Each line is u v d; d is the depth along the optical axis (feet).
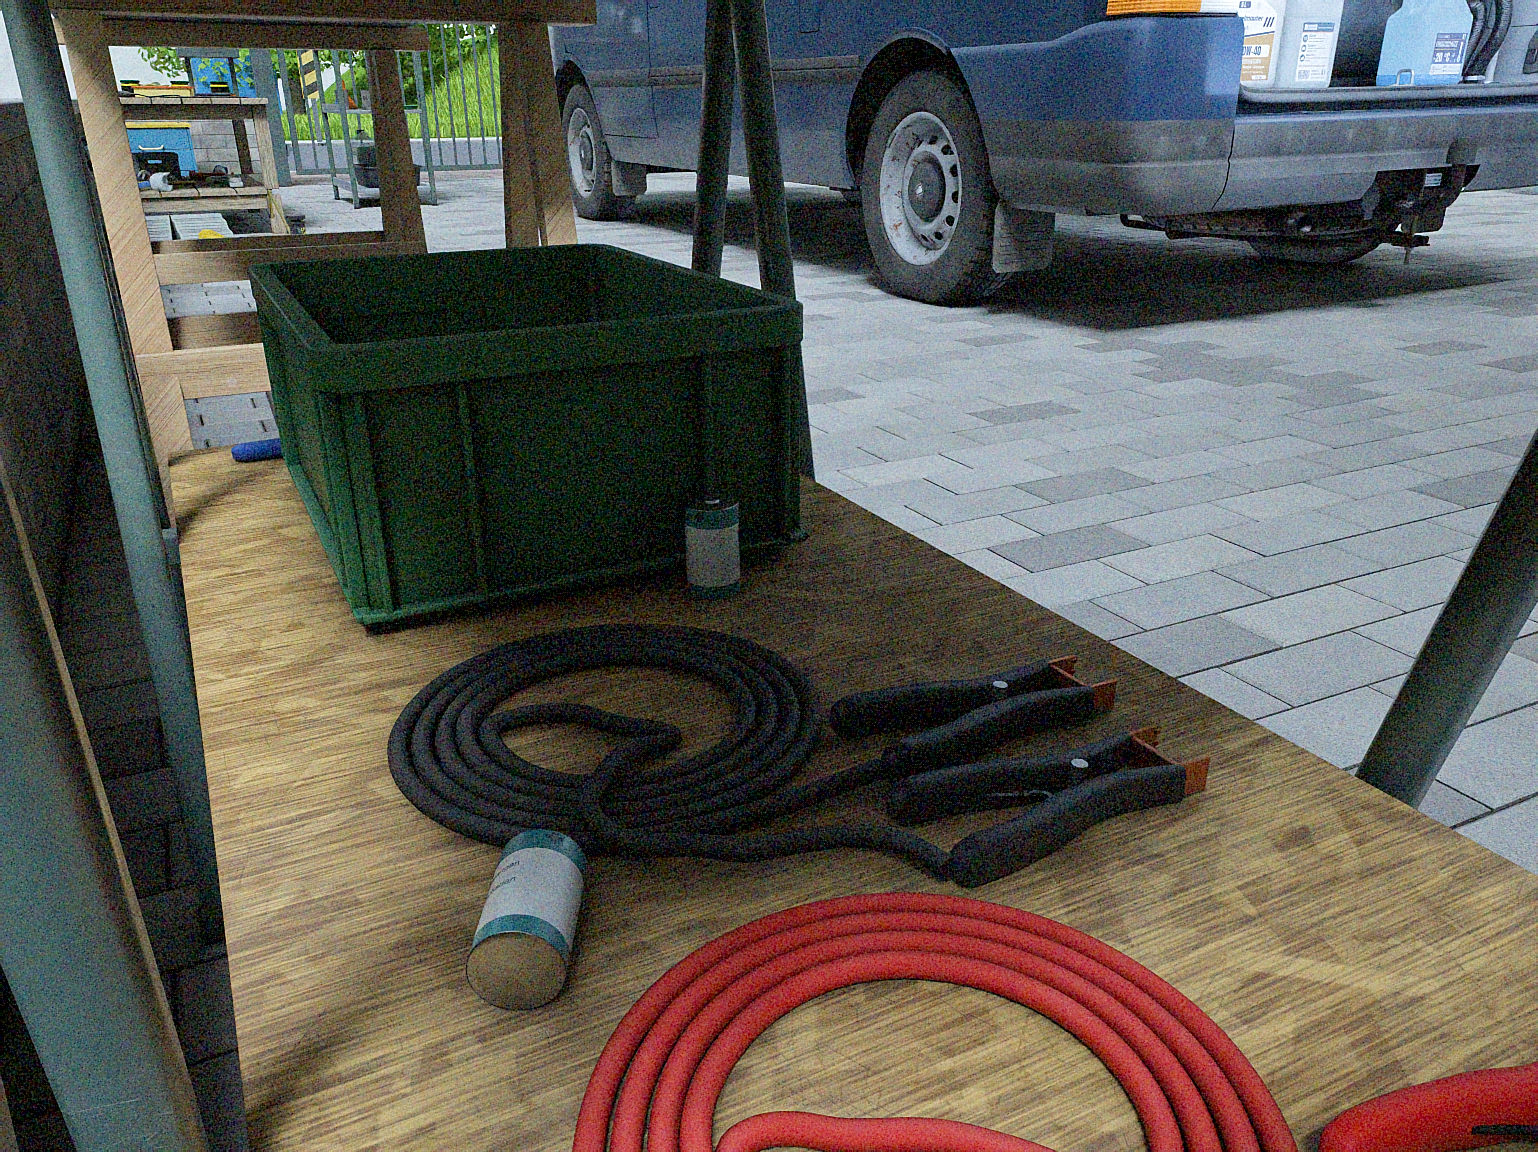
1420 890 1.513
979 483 5.977
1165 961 1.392
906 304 11.132
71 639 4.353
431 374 2.100
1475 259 13.394
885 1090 1.215
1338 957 1.398
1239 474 6.077
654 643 2.144
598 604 2.384
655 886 1.530
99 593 4.754
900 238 11.448
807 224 18.107
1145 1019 1.277
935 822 1.658
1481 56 10.562
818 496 3.015
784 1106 1.198
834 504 2.954
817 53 11.709
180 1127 0.964
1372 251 14.198
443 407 2.165
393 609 2.220
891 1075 1.234
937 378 8.209
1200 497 5.743
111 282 2.934
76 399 7.285
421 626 2.293
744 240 16.236
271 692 2.045
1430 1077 1.230
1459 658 1.614
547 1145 1.157
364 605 2.245
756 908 1.487
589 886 1.532
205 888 2.761
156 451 4.830
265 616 2.346
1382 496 5.716
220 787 1.764
